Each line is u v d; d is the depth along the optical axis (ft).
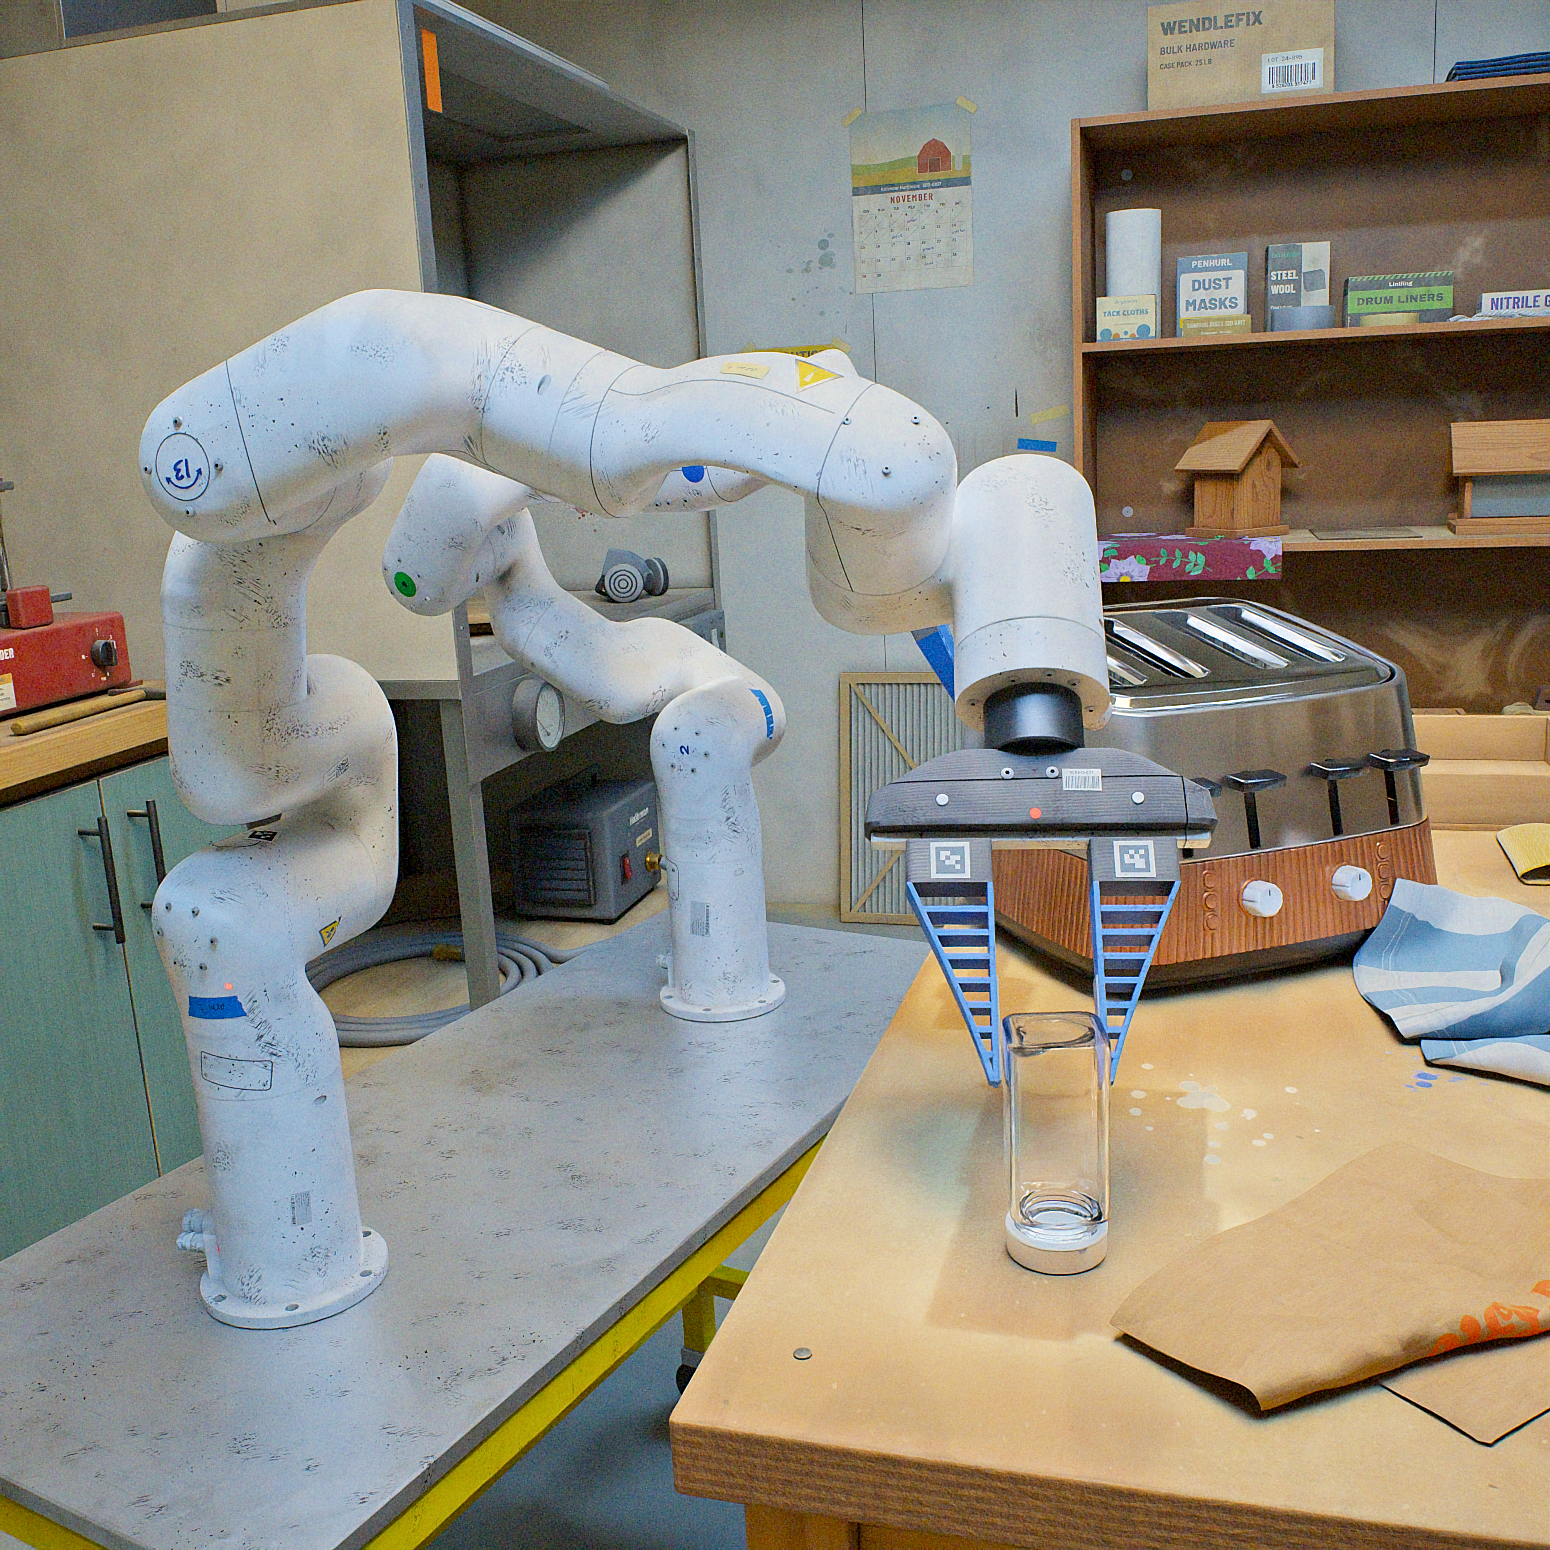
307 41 7.279
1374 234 10.654
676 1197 3.717
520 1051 4.656
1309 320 9.958
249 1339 3.203
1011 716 2.375
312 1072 3.229
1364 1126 2.542
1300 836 3.142
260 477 2.578
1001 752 2.377
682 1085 4.355
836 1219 2.338
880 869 12.449
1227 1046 2.891
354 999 10.053
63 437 8.191
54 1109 6.264
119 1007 6.633
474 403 2.614
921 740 12.262
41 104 7.770
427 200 7.417
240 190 7.559
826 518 2.400
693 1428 1.877
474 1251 3.514
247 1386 3.040
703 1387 1.941
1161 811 2.309
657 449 2.474
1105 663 2.429
